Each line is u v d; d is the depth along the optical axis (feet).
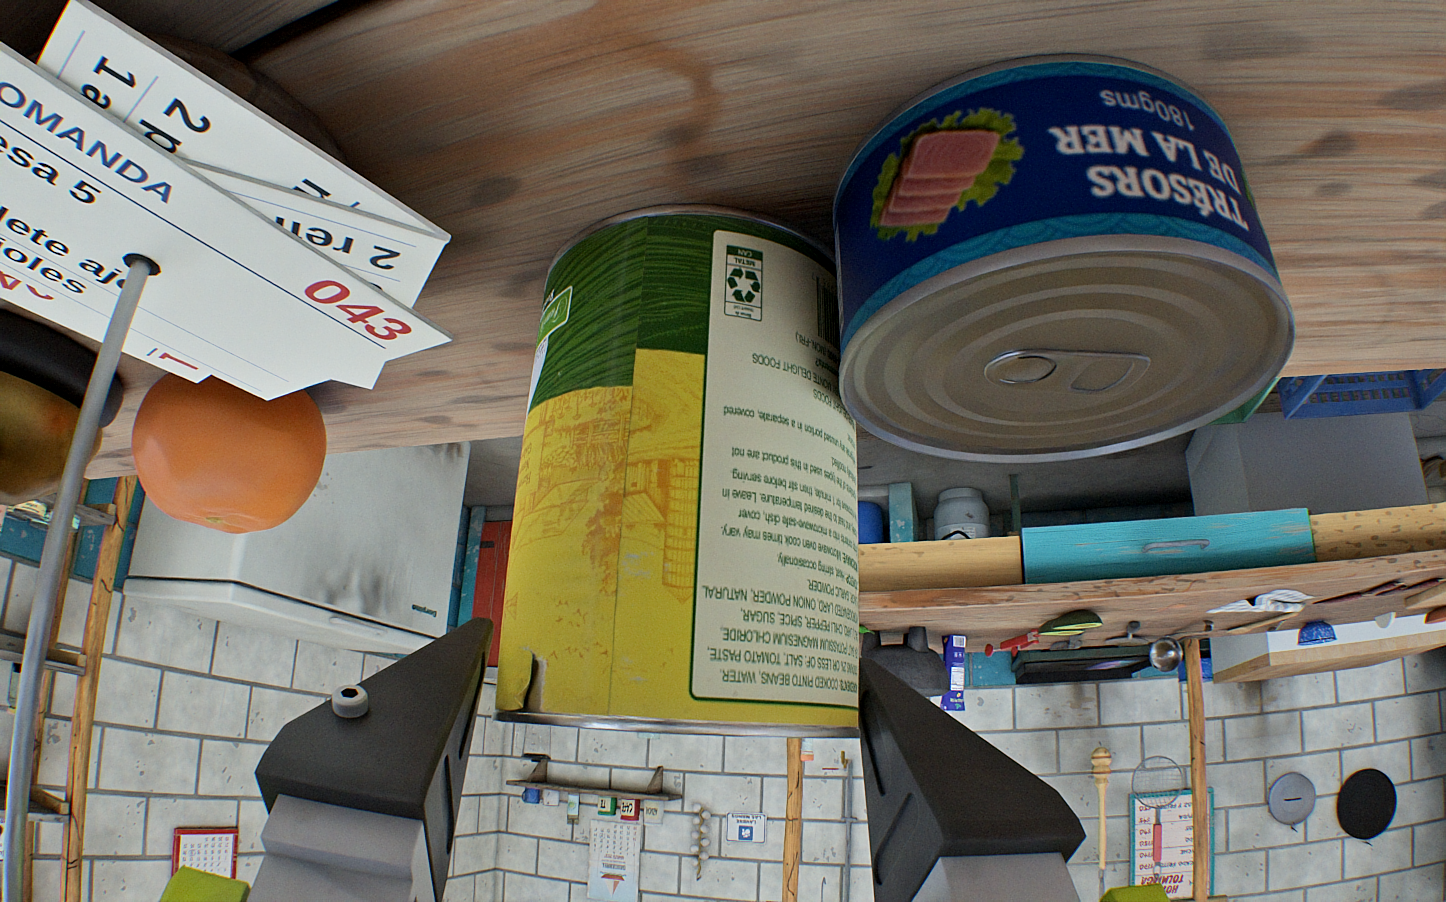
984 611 4.321
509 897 12.255
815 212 0.511
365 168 0.471
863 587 4.596
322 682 9.285
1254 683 9.999
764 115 0.427
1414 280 0.494
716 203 0.507
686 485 0.440
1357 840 8.632
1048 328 0.402
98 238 0.399
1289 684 9.815
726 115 0.429
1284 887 8.806
